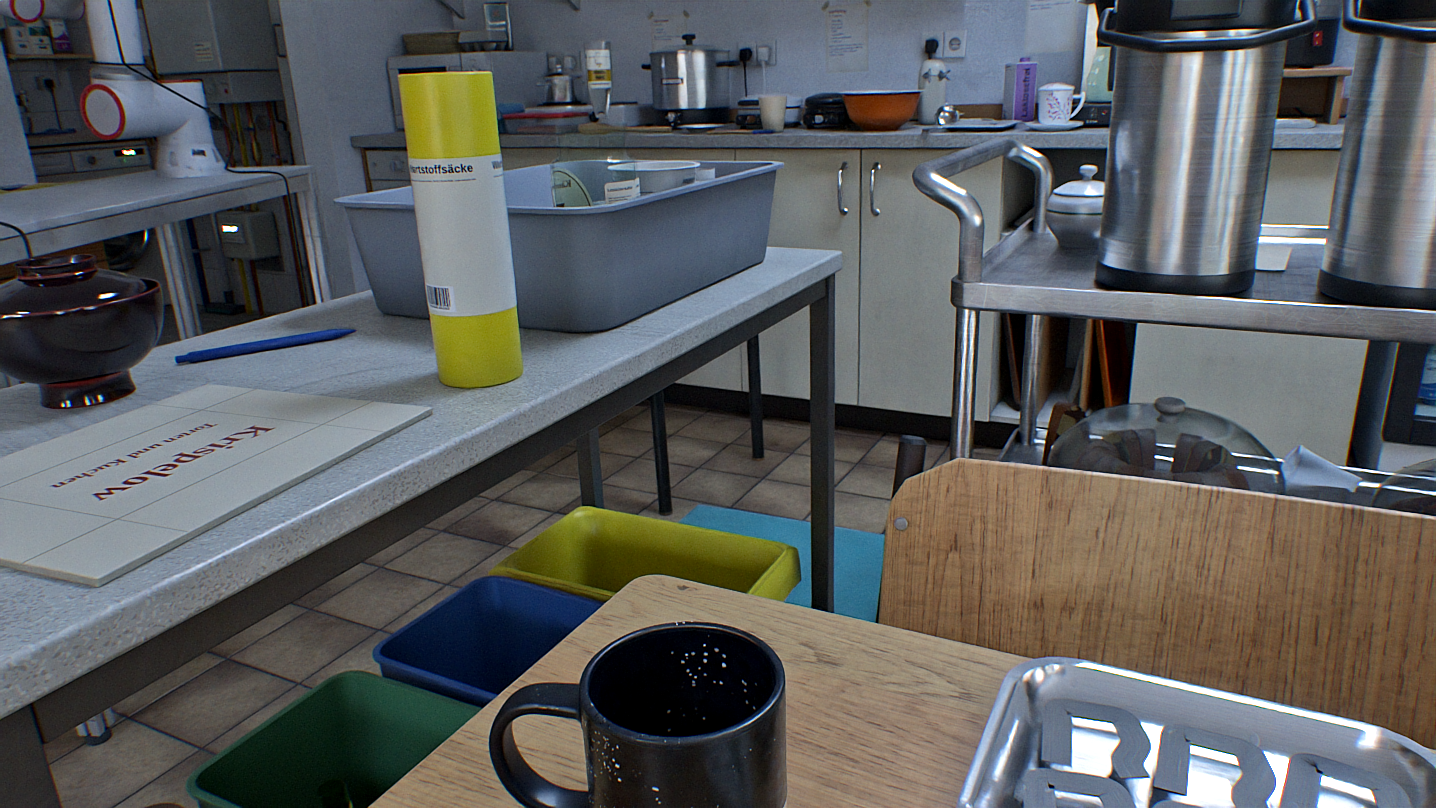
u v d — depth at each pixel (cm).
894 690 53.7
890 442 290.1
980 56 300.7
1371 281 89.3
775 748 38.1
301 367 76.1
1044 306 95.6
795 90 331.0
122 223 174.2
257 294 478.2
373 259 89.4
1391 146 85.8
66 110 507.0
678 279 92.7
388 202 85.6
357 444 57.9
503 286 68.4
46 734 40.5
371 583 218.8
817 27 321.0
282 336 85.8
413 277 88.2
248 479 53.2
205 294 495.7
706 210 94.9
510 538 237.9
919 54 308.8
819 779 47.1
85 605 41.7
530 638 122.2
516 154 320.9
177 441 59.4
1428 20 81.5
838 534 164.1
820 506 125.8
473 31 341.0
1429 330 81.7
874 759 48.4
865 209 272.1
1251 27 87.7
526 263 81.8
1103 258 102.0
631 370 76.8
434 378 72.0
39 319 63.0
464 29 385.2
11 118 250.8
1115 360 291.2
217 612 47.1
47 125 499.7
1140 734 47.7
